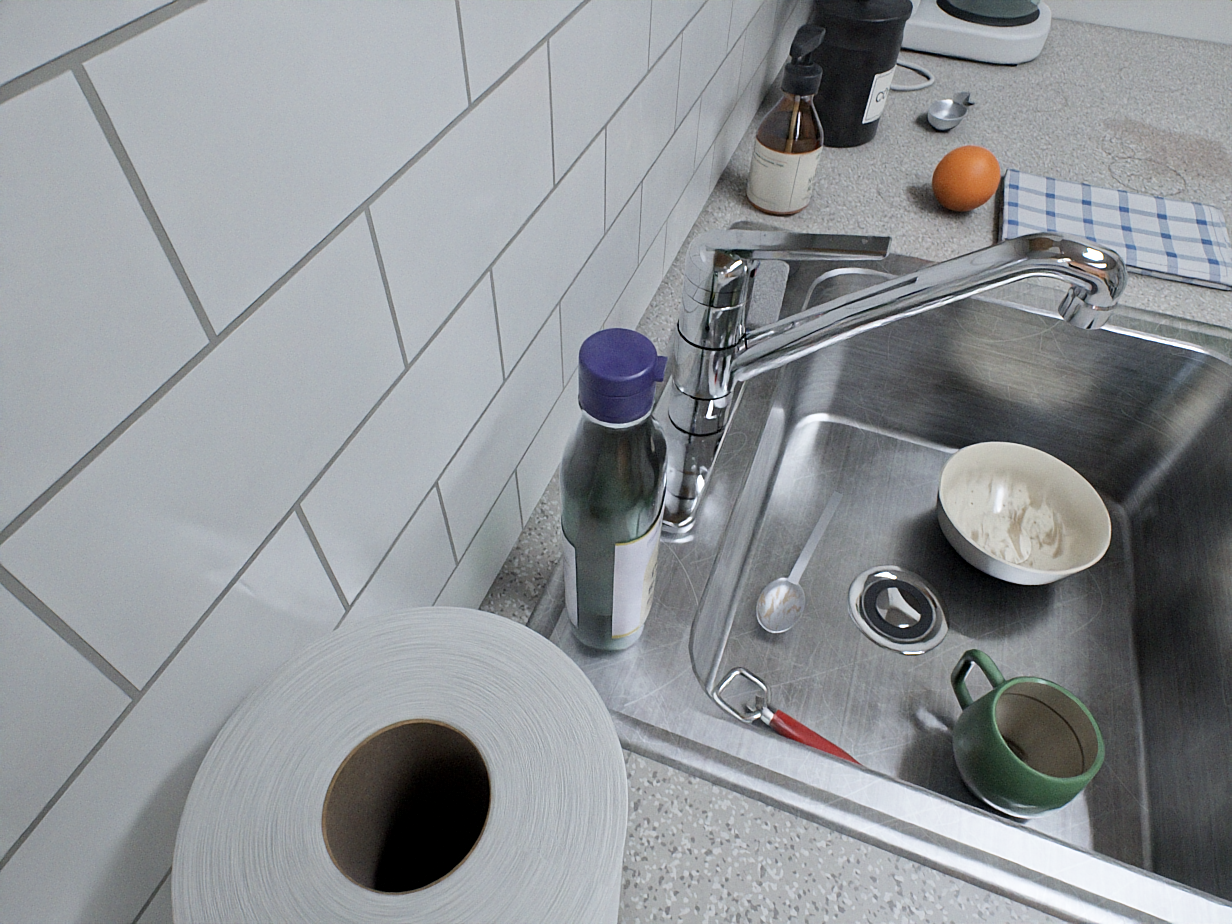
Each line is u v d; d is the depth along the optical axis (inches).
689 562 20.05
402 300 11.70
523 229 15.15
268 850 7.31
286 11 8.00
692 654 18.50
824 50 31.86
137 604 8.40
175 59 6.95
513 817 7.53
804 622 27.04
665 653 18.38
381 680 8.42
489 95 12.41
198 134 7.41
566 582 16.85
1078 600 27.90
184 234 7.59
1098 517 27.61
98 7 6.18
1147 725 24.72
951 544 27.88
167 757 9.61
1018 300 27.53
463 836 11.53
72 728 8.05
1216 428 26.47
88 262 6.72
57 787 8.09
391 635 8.77
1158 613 26.21
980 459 29.75
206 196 7.70
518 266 15.43
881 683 25.65
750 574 28.25
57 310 6.58
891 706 25.14
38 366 6.56
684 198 27.50
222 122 7.63
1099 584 28.36
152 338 7.58
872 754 24.12
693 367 21.25
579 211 17.81
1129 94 38.63
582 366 12.53
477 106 12.15
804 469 31.56
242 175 8.06
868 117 33.55
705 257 18.95
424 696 8.31
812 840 15.89
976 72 39.86
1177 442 27.98
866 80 32.16
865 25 30.47
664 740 16.98
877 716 24.92
